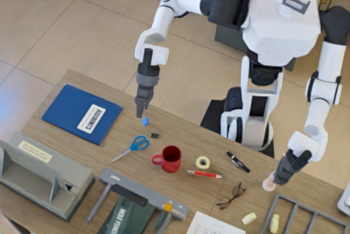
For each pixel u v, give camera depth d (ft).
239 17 5.123
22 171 5.480
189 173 5.948
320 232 5.530
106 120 6.316
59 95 6.523
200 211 5.661
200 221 5.577
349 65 10.318
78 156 6.028
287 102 9.662
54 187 5.186
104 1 11.182
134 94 9.645
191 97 9.649
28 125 6.264
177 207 5.579
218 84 9.861
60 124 6.255
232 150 6.155
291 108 9.580
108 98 6.558
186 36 10.602
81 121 6.294
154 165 5.996
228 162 6.053
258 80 6.205
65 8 11.019
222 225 5.555
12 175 5.444
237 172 5.975
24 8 11.004
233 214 5.649
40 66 9.990
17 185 5.373
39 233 5.414
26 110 9.337
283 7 4.864
